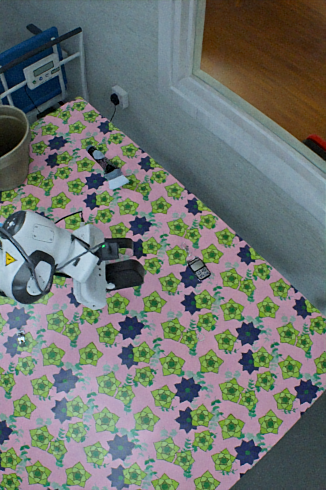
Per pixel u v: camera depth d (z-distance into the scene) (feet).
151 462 3.257
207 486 3.155
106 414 3.451
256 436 3.356
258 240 6.198
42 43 6.172
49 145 4.871
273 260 6.193
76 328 3.821
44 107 7.289
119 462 3.253
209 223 4.367
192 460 3.265
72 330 3.811
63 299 3.956
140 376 3.617
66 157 4.780
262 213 5.695
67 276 2.979
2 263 2.730
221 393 3.544
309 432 6.044
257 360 3.685
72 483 3.152
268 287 4.028
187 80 5.336
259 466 5.813
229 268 4.124
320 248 5.113
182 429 3.395
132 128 7.202
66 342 3.755
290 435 6.034
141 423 3.418
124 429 3.391
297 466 5.787
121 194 4.533
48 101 7.351
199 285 4.037
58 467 3.215
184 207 4.459
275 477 5.718
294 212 5.117
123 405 3.491
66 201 4.488
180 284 4.041
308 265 5.540
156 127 6.538
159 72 5.416
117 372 3.631
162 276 4.079
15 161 4.050
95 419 3.428
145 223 4.362
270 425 3.400
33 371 3.617
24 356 3.681
